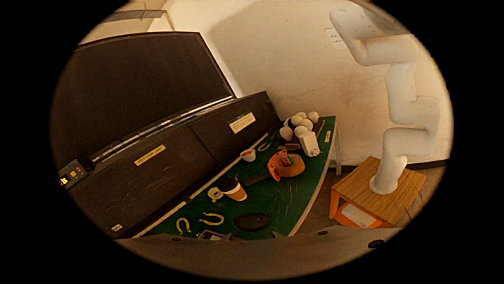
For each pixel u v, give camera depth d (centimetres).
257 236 21.5
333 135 58.6
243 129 70.3
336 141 84.8
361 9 6.1
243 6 56.0
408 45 8.0
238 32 75.4
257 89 102.4
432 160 39.5
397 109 19.1
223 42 87.2
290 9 46.7
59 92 18.3
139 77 55.6
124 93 49.3
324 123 73.6
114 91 45.3
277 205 31.2
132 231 19.6
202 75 87.9
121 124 48.8
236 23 69.9
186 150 47.3
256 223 24.6
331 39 51.1
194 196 44.0
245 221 25.1
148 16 72.9
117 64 43.1
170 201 36.9
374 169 39.8
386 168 25.1
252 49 81.2
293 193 34.0
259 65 87.7
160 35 59.3
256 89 102.8
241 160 65.1
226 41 85.4
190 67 81.1
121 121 48.9
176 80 73.5
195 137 51.0
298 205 28.7
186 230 26.2
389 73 18.0
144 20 89.2
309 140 45.5
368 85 56.8
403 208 15.5
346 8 7.5
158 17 85.2
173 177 41.3
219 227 26.9
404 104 17.0
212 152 54.9
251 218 26.3
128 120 51.9
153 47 58.2
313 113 69.8
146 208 29.6
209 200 40.9
